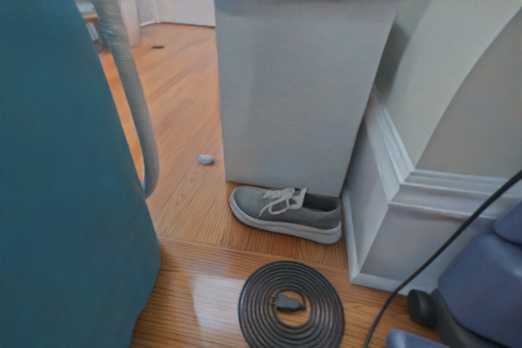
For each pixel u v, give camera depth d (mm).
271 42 520
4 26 222
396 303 495
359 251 533
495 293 357
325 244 591
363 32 483
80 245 290
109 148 334
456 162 368
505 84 311
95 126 305
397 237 444
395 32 580
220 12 507
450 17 377
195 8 2538
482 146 351
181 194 709
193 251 569
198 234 605
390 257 476
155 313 468
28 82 230
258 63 548
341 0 463
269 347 427
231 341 436
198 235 603
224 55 552
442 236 425
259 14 497
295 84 558
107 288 346
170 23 2659
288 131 625
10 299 231
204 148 892
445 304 441
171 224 627
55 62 254
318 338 443
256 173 719
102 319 343
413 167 388
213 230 615
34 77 235
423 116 383
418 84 417
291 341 434
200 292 499
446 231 417
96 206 313
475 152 356
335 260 561
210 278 521
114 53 375
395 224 429
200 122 1040
